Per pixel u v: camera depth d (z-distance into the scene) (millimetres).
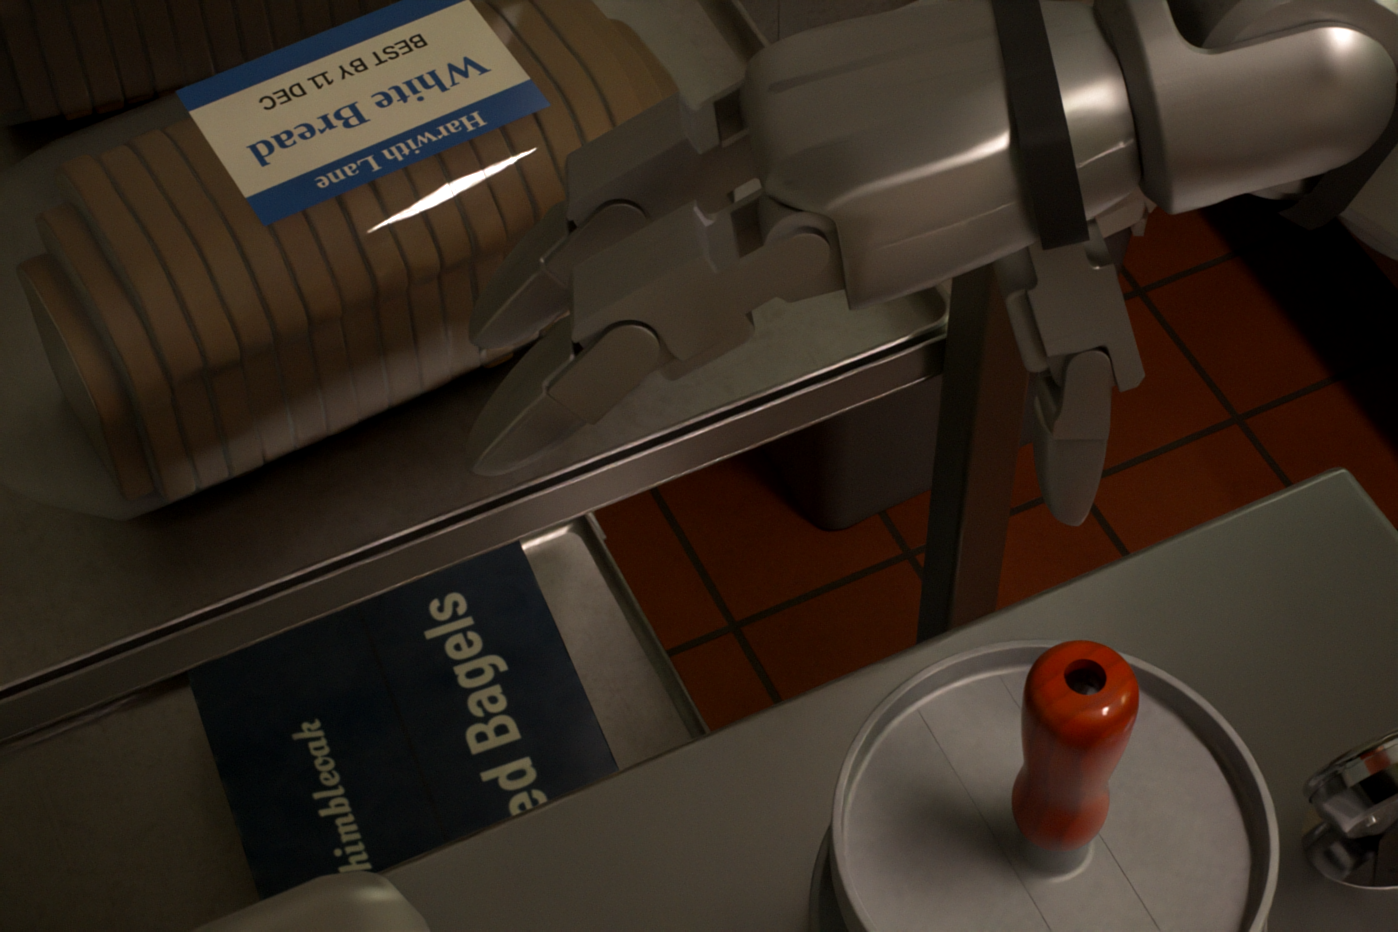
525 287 620
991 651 731
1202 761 721
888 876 699
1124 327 605
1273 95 555
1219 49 555
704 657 1883
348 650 1536
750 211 573
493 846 773
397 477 927
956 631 820
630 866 768
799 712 801
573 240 613
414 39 901
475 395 949
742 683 1869
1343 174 572
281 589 884
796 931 755
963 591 1043
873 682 808
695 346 566
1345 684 806
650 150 605
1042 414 631
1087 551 1939
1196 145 559
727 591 1918
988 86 556
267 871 1446
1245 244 2128
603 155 617
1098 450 625
